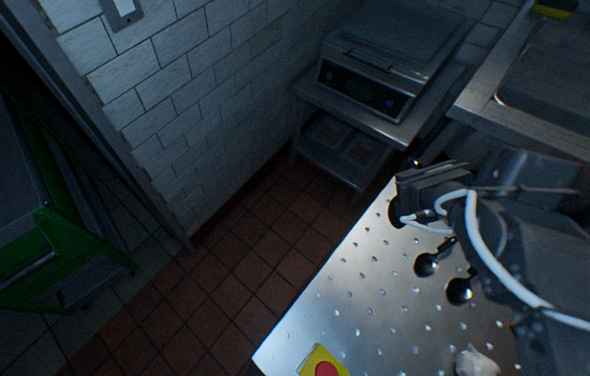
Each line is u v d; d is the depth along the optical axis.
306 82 1.157
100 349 1.209
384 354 0.557
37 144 1.028
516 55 0.753
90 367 1.175
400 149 0.979
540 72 0.918
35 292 0.959
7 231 0.713
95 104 0.543
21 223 0.724
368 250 0.671
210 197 1.225
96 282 1.293
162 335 1.223
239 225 1.480
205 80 0.764
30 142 0.965
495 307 0.589
